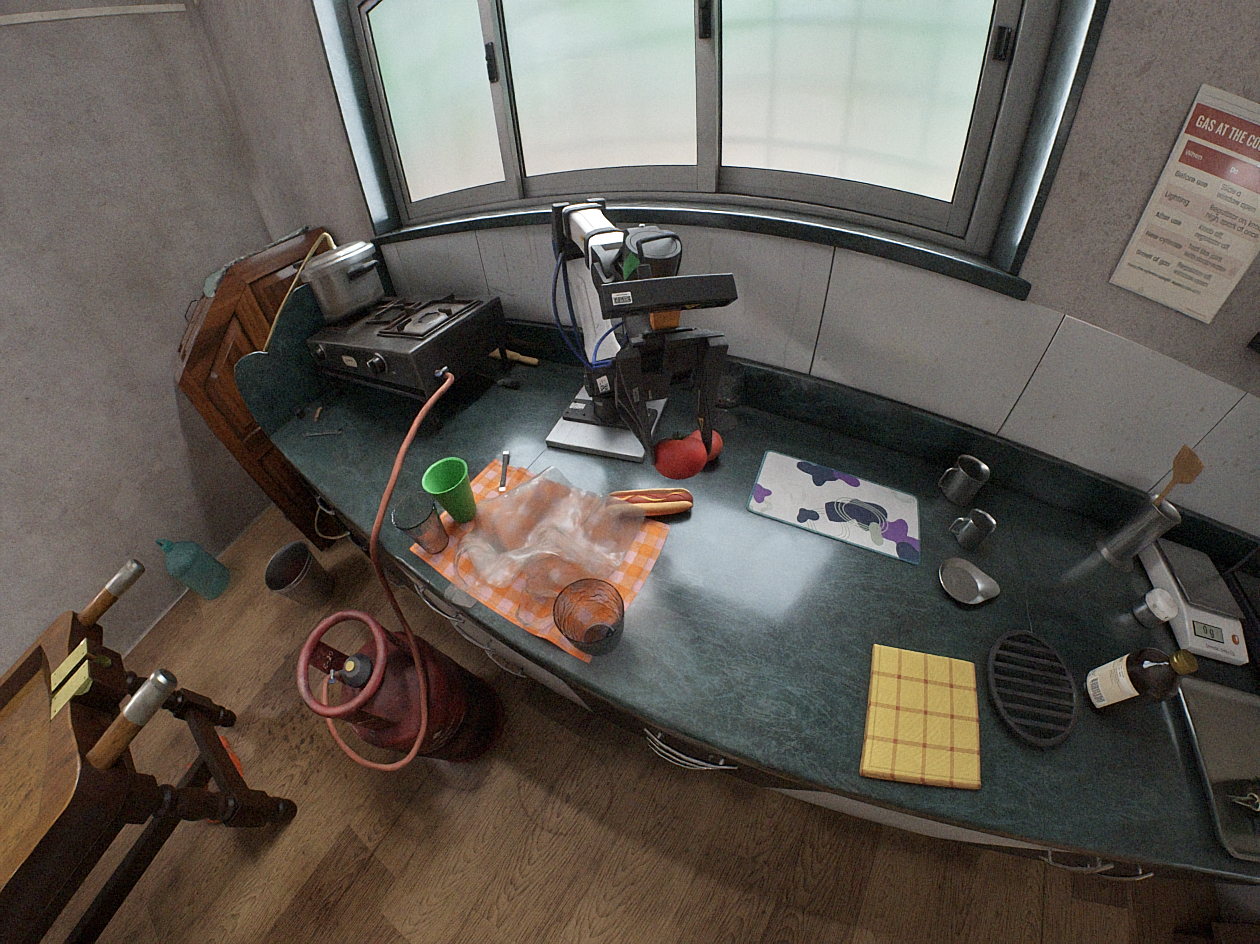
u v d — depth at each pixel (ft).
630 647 1.575
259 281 3.163
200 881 1.520
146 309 3.038
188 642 3.617
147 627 3.605
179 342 3.641
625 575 1.846
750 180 2.199
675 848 2.435
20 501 1.855
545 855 2.405
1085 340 1.230
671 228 2.188
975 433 1.912
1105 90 0.584
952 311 1.631
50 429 2.150
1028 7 0.648
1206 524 1.072
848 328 2.060
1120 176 0.735
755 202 2.116
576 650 1.572
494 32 1.834
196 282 3.602
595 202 1.813
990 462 1.950
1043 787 0.779
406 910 1.874
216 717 2.677
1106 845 0.524
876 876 1.936
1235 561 0.980
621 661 1.529
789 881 2.075
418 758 3.032
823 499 2.087
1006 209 1.303
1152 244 0.771
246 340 3.254
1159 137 0.543
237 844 1.925
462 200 3.126
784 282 2.088
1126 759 0.699
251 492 5.431
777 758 1.159
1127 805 0.581
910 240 1.633
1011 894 1.428
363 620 2.157
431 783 2.849
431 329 2.475
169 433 3.804
